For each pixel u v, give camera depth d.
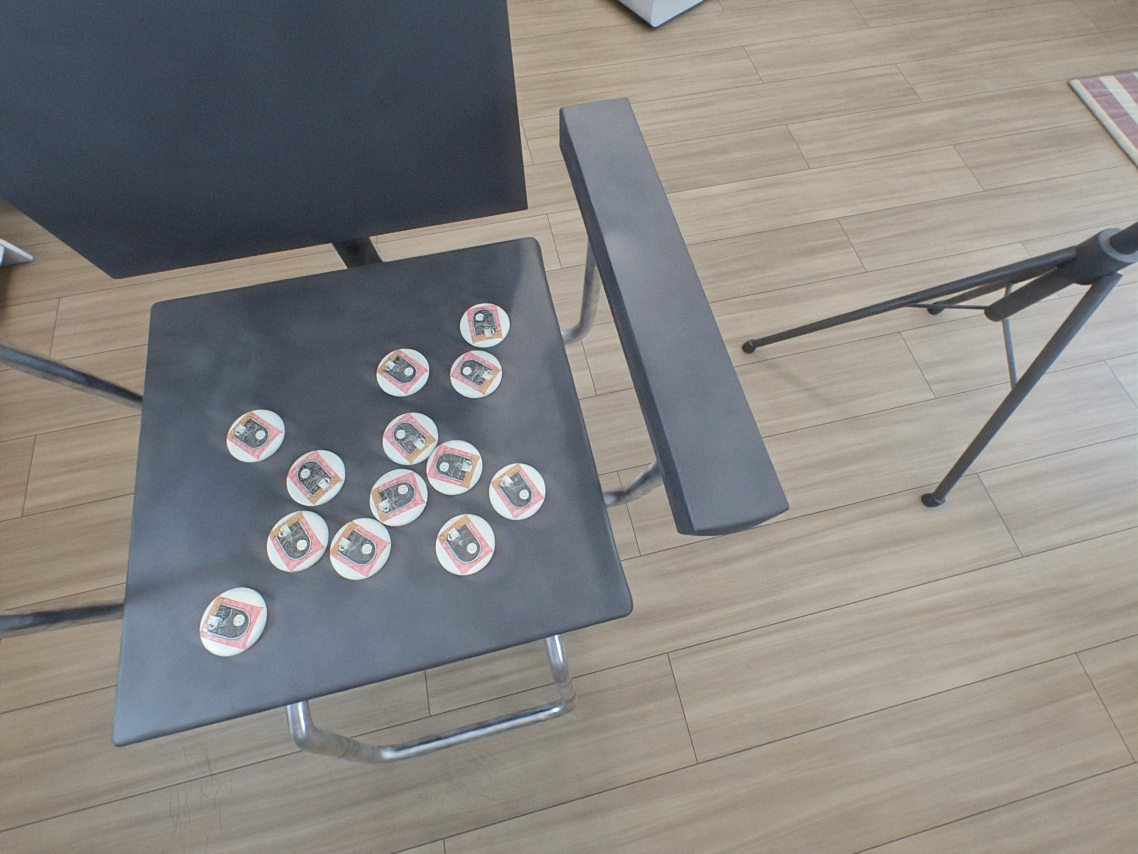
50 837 0.706
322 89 0.328
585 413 0.961
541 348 0.467
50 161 0.332
